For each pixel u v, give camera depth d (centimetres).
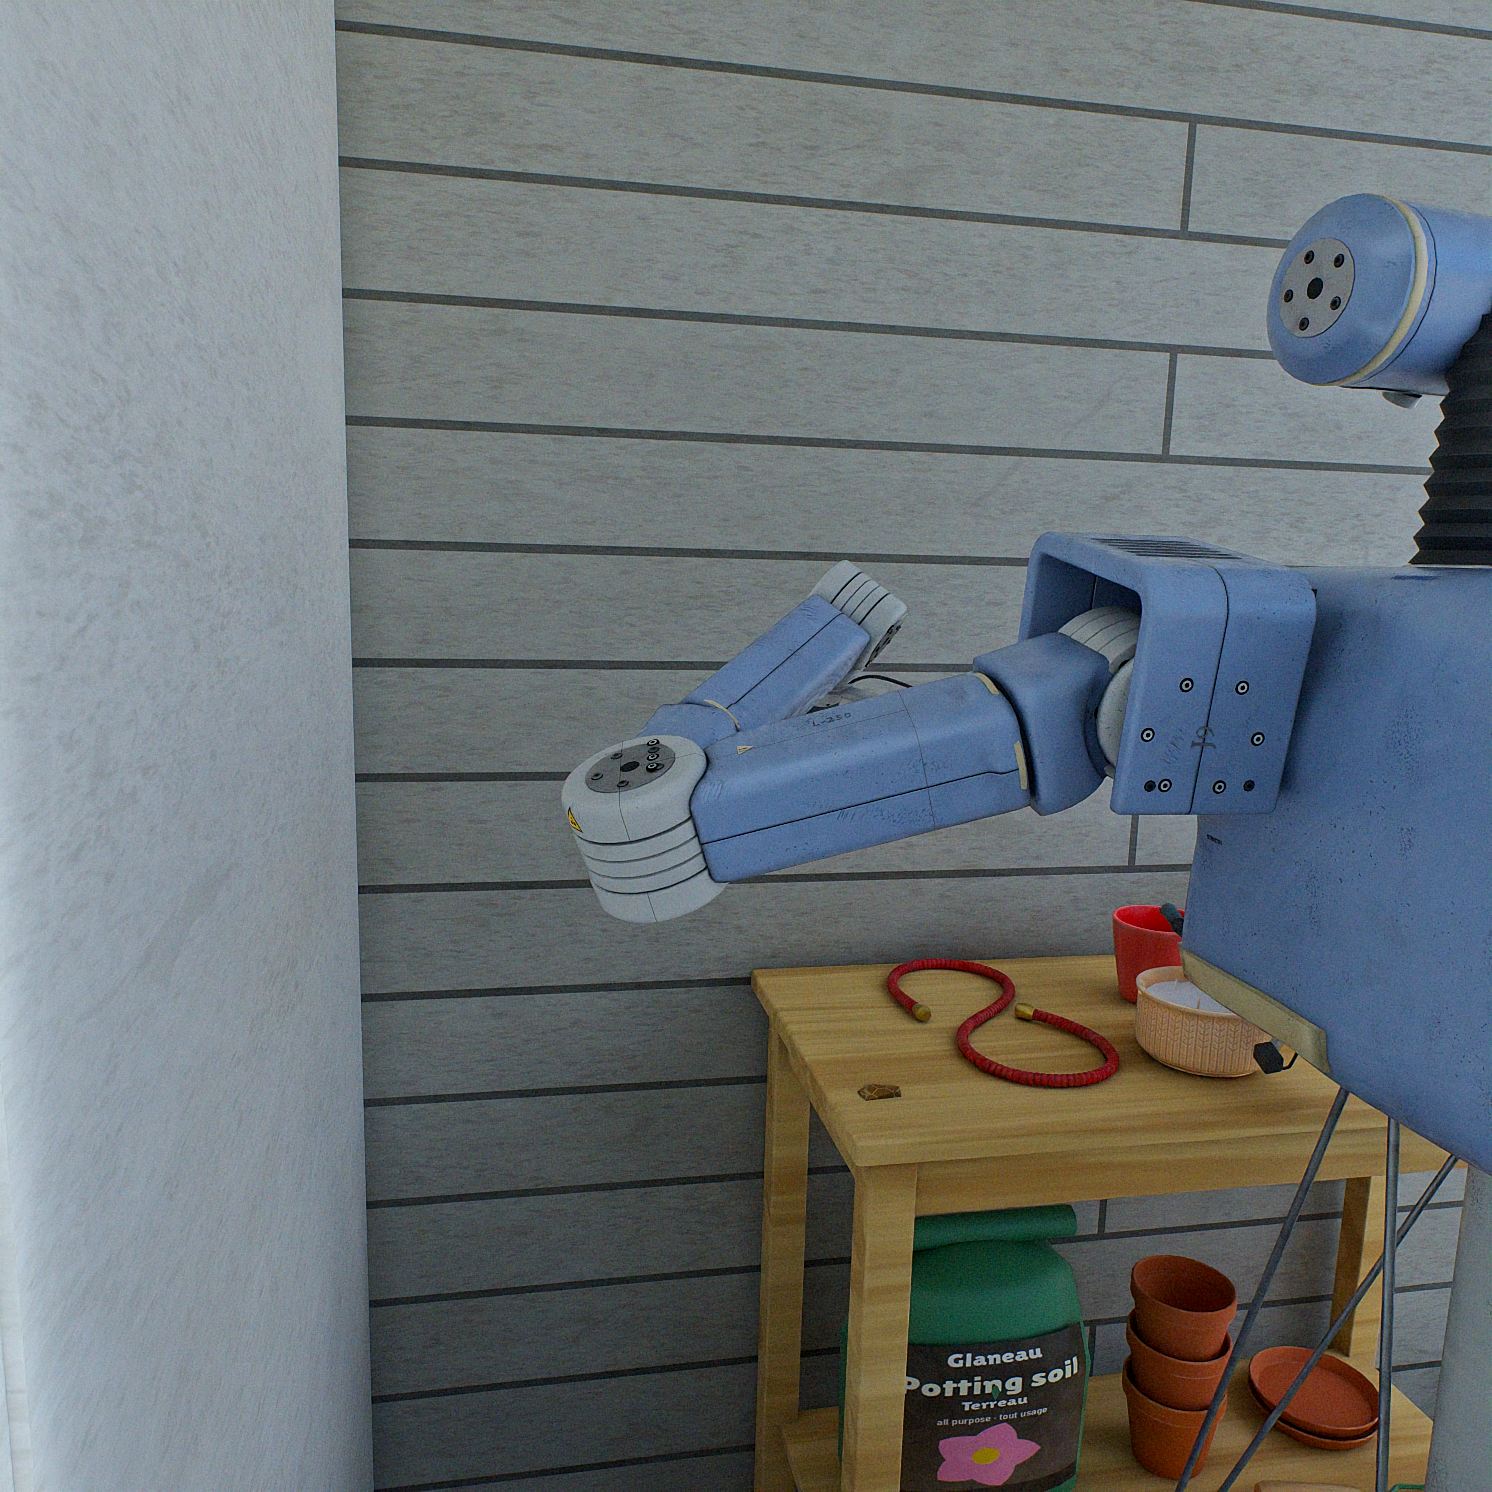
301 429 99.6
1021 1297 130.2
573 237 130.0
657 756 75.9
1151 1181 114.1
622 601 137.5
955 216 137.6
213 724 68.2
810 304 136.1
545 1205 148.0
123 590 51.9
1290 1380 158.5
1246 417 148.7
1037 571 81.2
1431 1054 61.8
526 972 142.6
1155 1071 120.0
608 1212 149.8
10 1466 40.6
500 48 125.5
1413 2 144.0
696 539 138.0
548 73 126.8
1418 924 62.6
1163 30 138.7
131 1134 52.5
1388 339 73.7
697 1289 154.0
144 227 55.4
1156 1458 143.6
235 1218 73.0
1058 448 144.7
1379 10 143.3
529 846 140.2
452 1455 151.2
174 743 59.9
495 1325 149.4
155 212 57.2
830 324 136.9
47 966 42.9
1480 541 75.4
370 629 132.6
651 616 138.5
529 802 139.3
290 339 94.6
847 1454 114.1
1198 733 68.9
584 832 73.8
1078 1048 125.2
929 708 74.2
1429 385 79.1
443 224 127.2
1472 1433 69.4
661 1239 151.9
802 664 90.4
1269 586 67.6
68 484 45.3
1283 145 143.8
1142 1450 145.0
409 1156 143.6
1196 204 142.9
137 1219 53.3
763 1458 151.5
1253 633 67.4
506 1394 151.3
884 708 75.7
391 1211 144.3
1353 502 153.6
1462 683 60.3
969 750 72.5
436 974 140.6
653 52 128.4
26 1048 41.0
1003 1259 132.7
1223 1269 169.7
